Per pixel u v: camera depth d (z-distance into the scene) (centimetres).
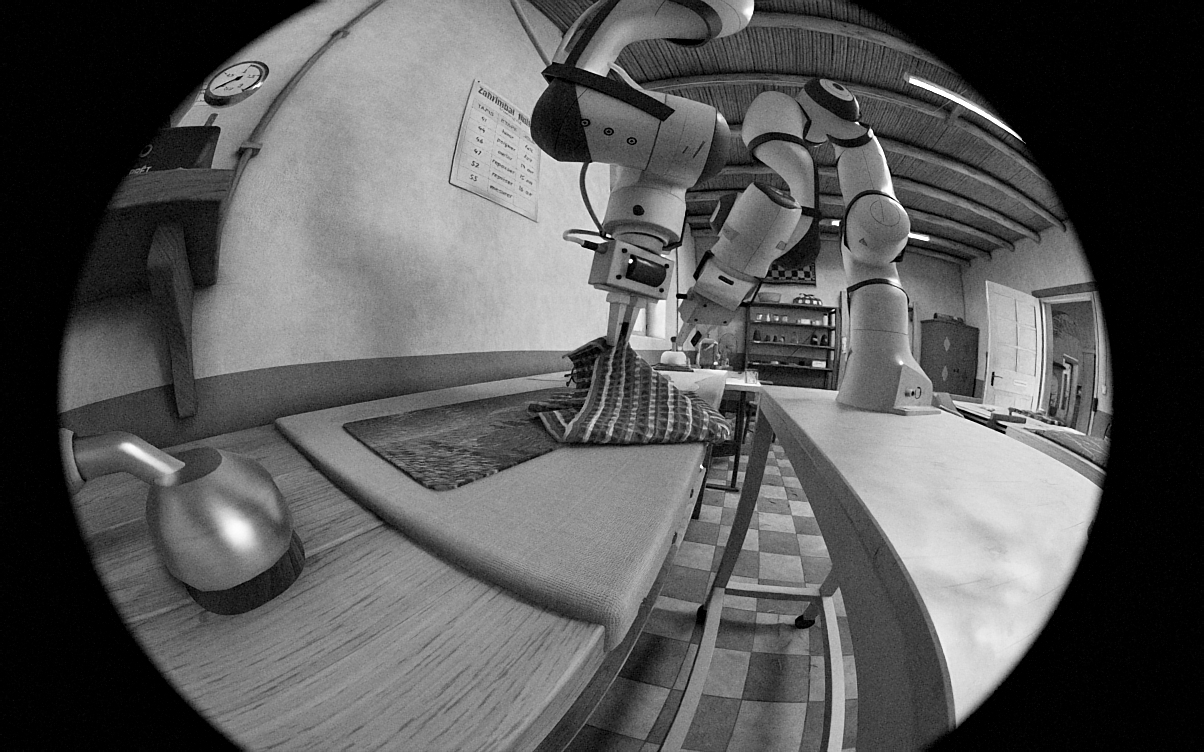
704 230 351.8
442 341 60.6
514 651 6.9
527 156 69.9
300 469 18.4
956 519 7.3
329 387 40.0
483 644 7.1
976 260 153.2
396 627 7.0
